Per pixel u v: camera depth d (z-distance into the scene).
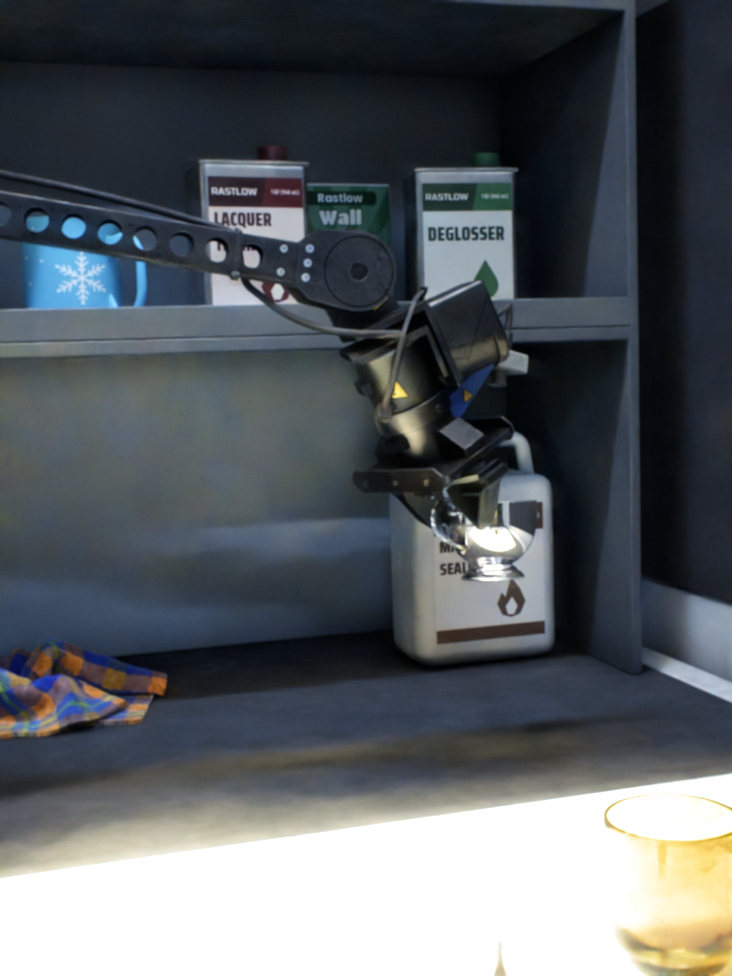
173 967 0.746
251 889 0.852
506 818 0.966
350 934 0.781
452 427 1.023
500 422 1.047
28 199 0.956
